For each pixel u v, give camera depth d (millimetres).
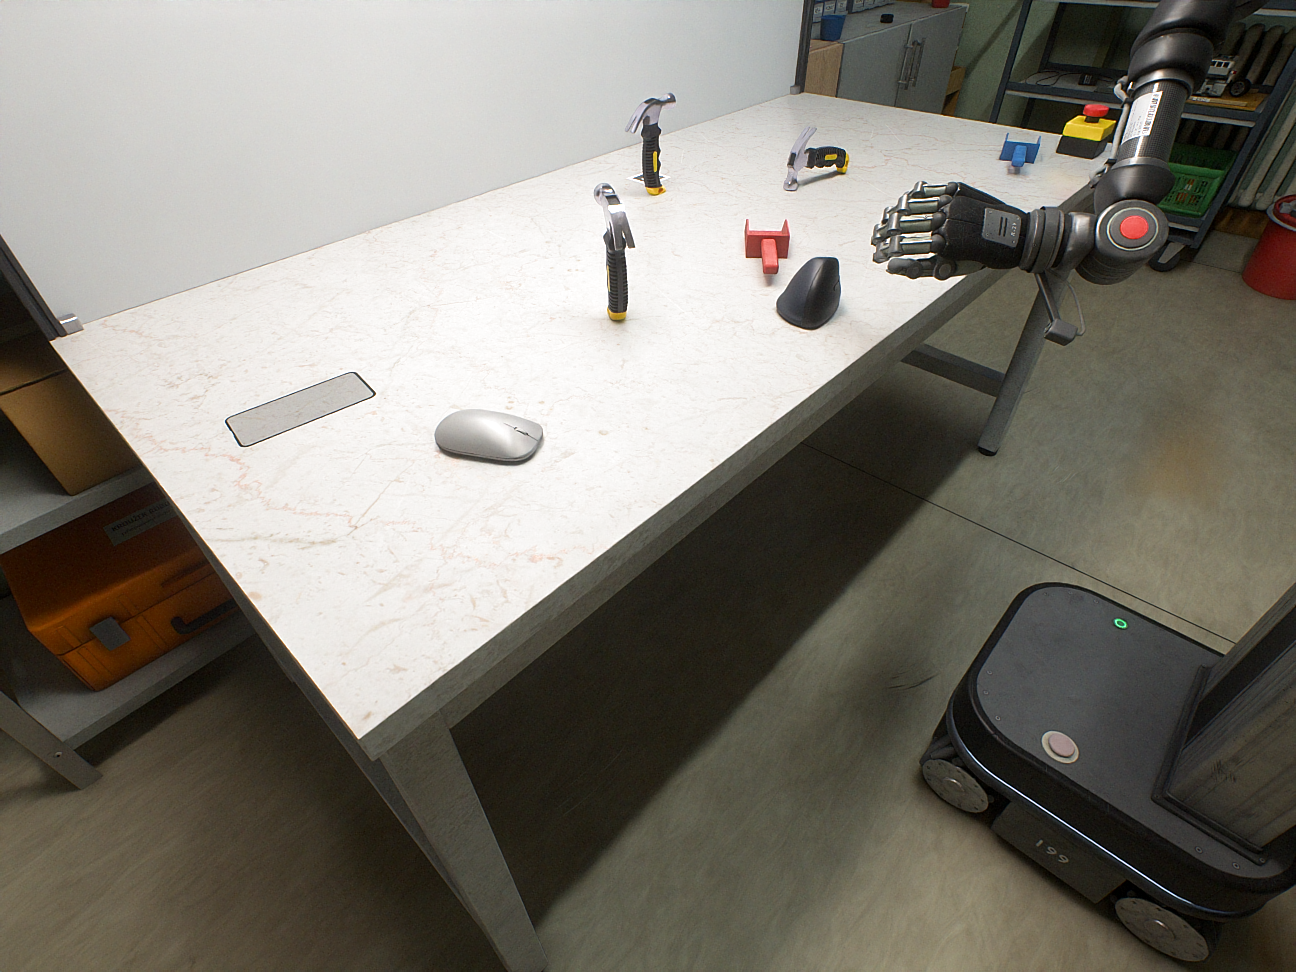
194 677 1361
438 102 1079
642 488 611
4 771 1223
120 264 873
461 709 524
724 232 1052
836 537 1610
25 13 716
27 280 798
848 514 1668
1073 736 972
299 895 1061
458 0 1031
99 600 1130
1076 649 1080
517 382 747
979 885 1050
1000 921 1013
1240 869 838
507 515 589
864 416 1969
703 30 1416
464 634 496
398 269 977
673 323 839
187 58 829
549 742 1241
